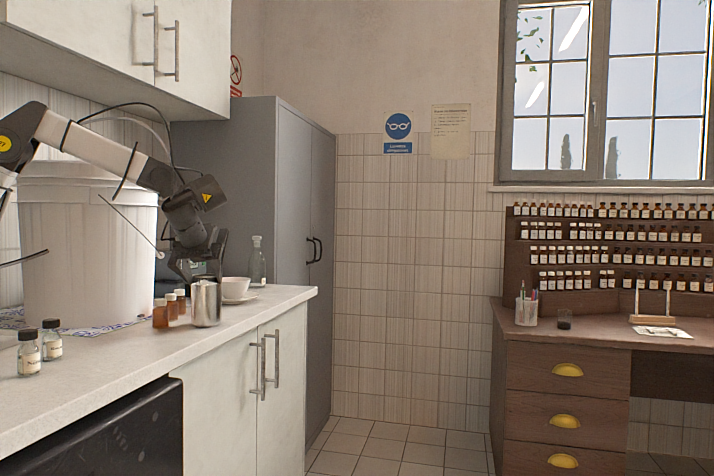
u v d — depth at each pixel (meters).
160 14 1.282
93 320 0.996
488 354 2.467
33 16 0.904
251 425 1.247
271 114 1.725
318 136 2.237
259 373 1.287
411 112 2.495
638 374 2.250
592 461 1.651
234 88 2.328
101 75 1.173
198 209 0.960
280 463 1.467
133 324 1.032
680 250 2.105
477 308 2.468
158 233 1.781
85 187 0.965
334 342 2.656
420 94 2.482
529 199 2.385
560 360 1.660
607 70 2.388
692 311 1.996
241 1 2.373
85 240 0.974
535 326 1.762
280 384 1.445
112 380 0.686
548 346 1.667
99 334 0.941
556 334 1.642
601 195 2.308
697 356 2.189
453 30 2.429
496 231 2.429
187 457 0.949
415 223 2.522
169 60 1.328
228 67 1.662
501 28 2.493
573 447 1.665
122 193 1.012
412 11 2.471
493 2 2.378
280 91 2.657
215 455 1.061
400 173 2.526
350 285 2.618
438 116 2.464
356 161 2.577
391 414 2.600
